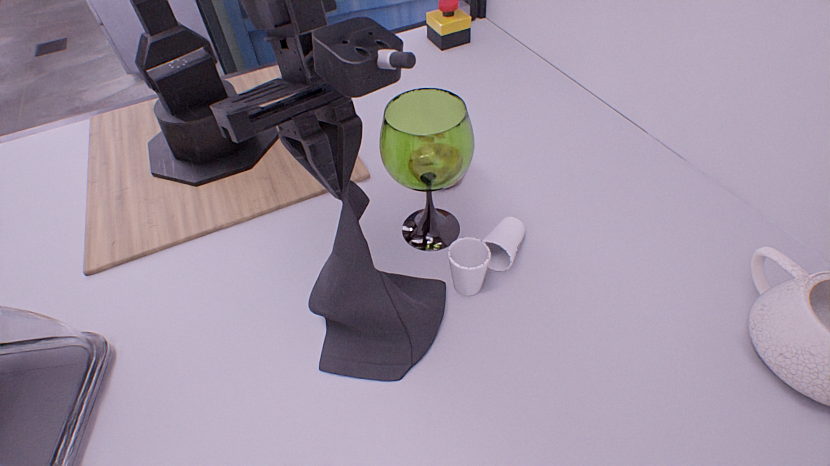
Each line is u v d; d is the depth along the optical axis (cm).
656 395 45.4
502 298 54.1
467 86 85.0
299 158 40.8
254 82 89.8
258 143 74.9
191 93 68.9
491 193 65.9
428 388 47.6
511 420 44.9
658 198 63.0
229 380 49.8
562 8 80.0
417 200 66.1
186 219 65.6
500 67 88.7
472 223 62.4
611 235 59.3
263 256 61.1
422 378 48.3
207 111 68.8
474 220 62.7
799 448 41.4
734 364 46.9
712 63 58.7
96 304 57.8
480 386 47.3
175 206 67.5
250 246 62.5
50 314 57.3
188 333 54.1
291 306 55.5
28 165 78.5
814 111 50.1
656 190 64.0
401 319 47.9
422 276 57.1
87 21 340.6
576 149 71.0
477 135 75.1
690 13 59.1
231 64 163.8
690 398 45.0
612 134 72.8
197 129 68.4
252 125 34.4
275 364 50.6
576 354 48.9
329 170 39.9
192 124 67.8
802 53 49.2
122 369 51.6
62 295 59.2
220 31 155.2
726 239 57.5
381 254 59.9
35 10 362.7
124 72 283.3
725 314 50.7
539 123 76.0
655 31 64.7
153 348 53.1
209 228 64.0
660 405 44.8
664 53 64.6
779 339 42.7
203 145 70.3
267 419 46.6
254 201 67.0
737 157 60.1
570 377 47.3
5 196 73.4
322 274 50.2
